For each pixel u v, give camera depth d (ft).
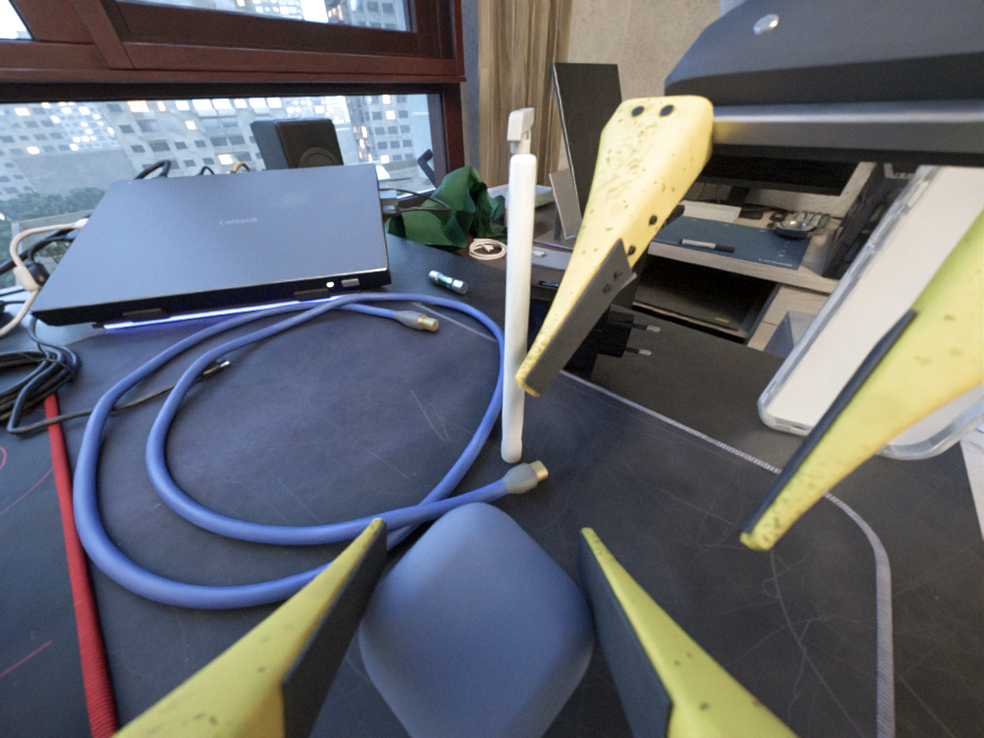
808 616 0.443
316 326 1.049
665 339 0.962
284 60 1.938
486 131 2.861
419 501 0.584
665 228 3.584
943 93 0.267
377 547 0.349
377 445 0.681
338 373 0.865
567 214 1.873
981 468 1.152
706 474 0.610
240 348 0.965
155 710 0.173
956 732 0.367
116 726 0.375
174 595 0.459
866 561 0.492
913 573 0.487
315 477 0.627
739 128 0.362
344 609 0.270
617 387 0.811
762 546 0.228
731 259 2.905
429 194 3.296
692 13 3.732
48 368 0.815
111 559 0.497
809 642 0.422
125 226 1.180
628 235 0.372
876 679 0.394
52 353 0.892
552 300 0.775
